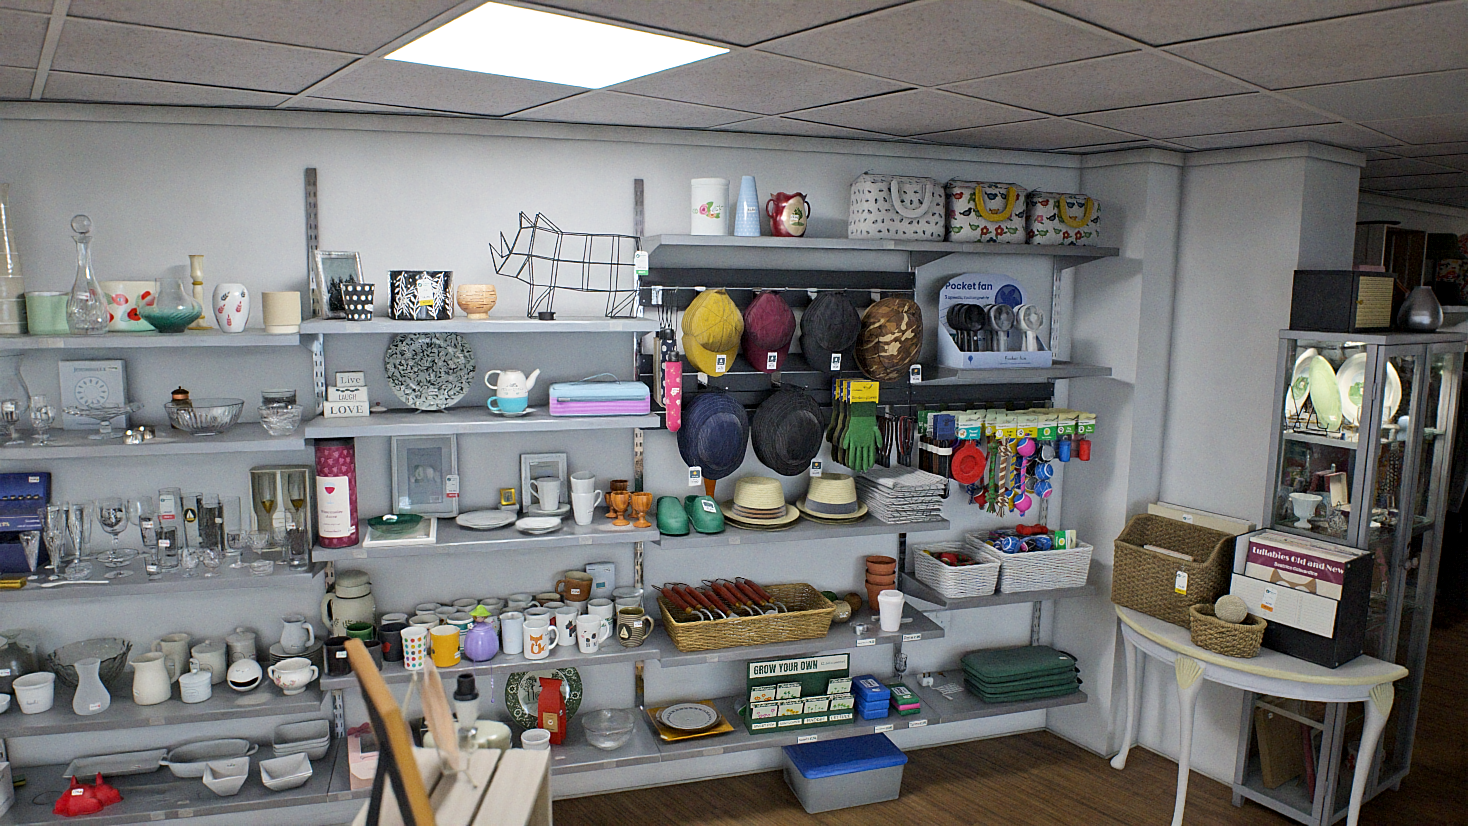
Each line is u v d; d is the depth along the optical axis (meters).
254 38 1.937
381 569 3.030
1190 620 3.073
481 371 3.036
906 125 2.980
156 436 2.576
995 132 3.092
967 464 3.342
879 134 3.175
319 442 2.610
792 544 3.432
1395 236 4.550
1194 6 1.626
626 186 3.087
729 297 2.964
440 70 2.264
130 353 2.736
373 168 2.860
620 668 3.309
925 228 3.101
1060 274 3.582
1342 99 2.365
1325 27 1.723
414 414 2.837
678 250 3.165
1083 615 3.682
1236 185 3.260
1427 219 5.011
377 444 2.975
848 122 2.958
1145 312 3.407
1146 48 1.927
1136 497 3.518
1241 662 2.808
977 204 3.130
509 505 3.049
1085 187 3.548
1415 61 1.940
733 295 3.207
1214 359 3.376
